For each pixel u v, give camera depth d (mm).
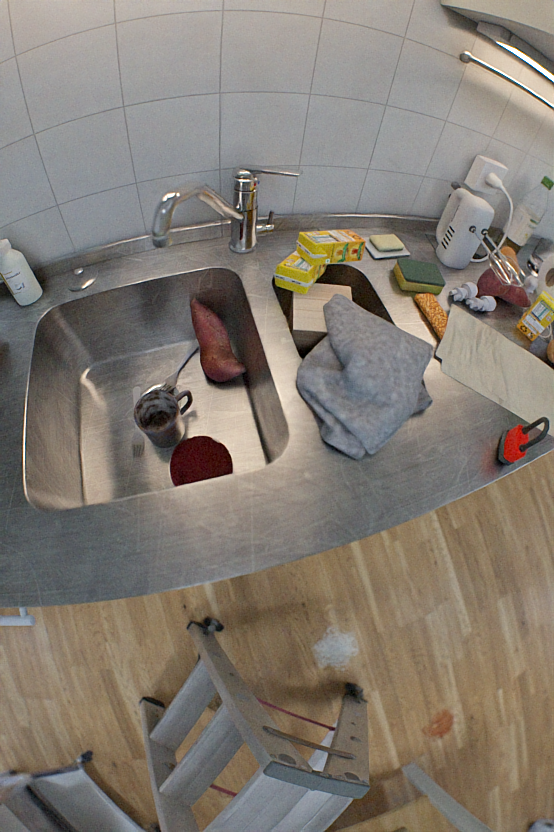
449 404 492
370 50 296
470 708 934
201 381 682
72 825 409
